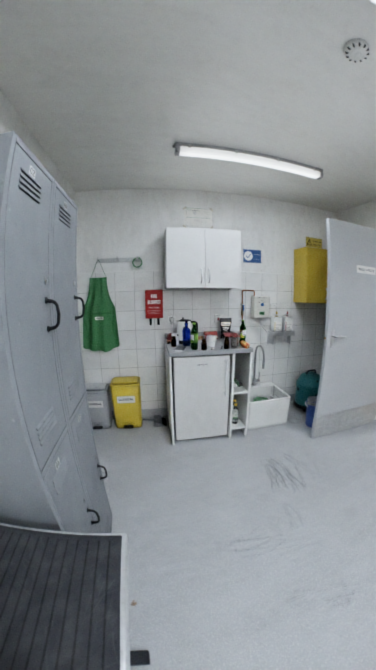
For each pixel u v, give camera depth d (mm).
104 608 264
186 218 2391
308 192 2187
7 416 468
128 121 1142
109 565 366
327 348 1962
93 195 2172
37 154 1190
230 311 2647
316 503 1343
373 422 2250
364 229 1829
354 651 386
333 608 607
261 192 2335
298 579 820
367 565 779
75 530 652
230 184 2177
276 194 2352
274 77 756
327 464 1731
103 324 2368
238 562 984
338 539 1013
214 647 521
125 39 534
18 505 510
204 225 2436
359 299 1935
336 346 1975
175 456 1988
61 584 294
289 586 790
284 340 2634
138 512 1355
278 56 616
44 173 572
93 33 473
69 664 149
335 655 395
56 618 220
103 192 2186
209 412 2175
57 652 162
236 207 2462
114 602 281
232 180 2080
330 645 441
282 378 2923
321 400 2051
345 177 1701
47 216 643
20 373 504
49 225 668
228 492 1551
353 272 1880
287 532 1150
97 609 259
